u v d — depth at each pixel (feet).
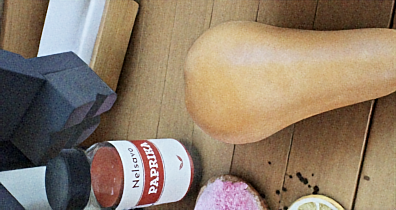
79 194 0.801
